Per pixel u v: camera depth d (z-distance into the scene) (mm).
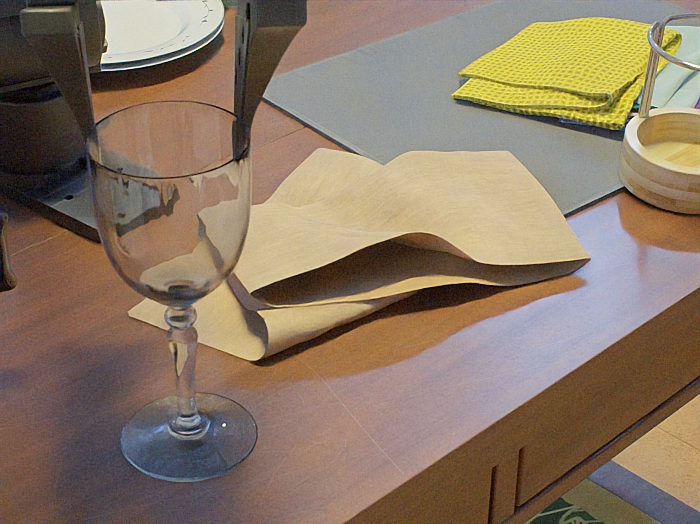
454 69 1108
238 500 712
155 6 1187
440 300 856
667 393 987
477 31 1166
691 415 1973
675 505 1472
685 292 864
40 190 941
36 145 932
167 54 1101
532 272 878
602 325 835
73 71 629
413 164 922
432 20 1193
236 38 685
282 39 622
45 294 860
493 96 1052
